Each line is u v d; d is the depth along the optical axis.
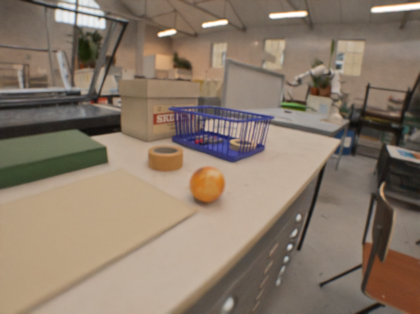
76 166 0.536
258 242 0.644
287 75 10.250
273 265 0.825
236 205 0.449
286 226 0.757
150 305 0.212
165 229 0.345
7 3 7.855
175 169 0.606
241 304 0.624
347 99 8.656
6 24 8.036
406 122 5.766
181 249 0.310
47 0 8.953
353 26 7.742
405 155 2.272
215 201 0.459
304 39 9.257
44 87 10.105
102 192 0.437
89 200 0.400
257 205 0.454
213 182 0.421
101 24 11.623
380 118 4.198
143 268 0.265
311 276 1.253
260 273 0.685
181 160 0.622
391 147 2.681
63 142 0.605
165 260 0.285
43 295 0.193
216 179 0.426
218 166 0.665
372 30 7.321
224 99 2.455
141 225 0.347
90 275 0.238
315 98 4.868
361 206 2.173
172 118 0.942
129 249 0.289
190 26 12.674
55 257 0.247
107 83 5.987
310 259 1.409
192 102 1.021
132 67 14.244
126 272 0.254
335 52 8.583
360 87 8.187
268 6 8.883
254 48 11.052
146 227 0.344
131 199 0.424
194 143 0.877
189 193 0.485
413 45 6.567
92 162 0.574
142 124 0.857
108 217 0.356
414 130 6.900
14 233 0.273
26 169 0.429
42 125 1.262
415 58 6.618
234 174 0.612
